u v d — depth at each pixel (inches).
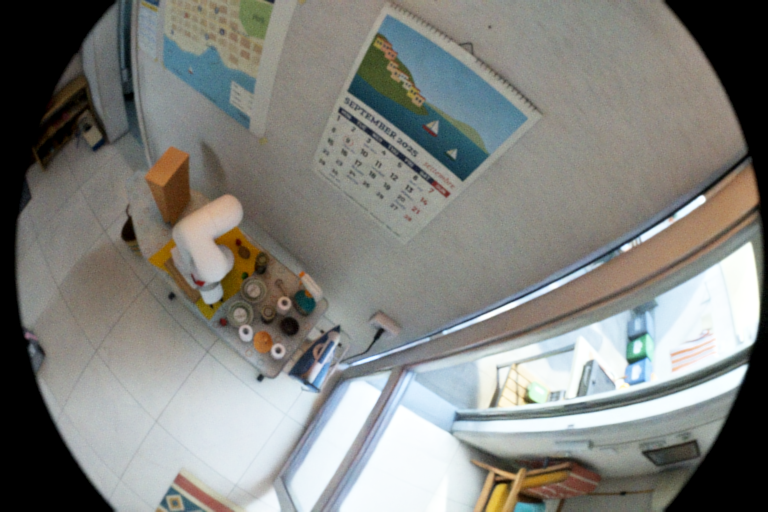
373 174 24.90
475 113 17.09
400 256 31.13
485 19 12.57
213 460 49.37
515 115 15.87
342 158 25.28
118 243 58.04
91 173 58.33
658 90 9.57
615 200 15.78
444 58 15.38
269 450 56.62
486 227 23.23
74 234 50.50
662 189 13.07
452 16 13.28
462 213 23.51
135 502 31.93
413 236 27.84
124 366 48.08
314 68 20.06
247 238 42.52
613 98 11.79
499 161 18.84
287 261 45.78
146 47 25.65
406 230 27.73
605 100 12.19
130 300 55.13
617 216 16.36
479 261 26.13
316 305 43.05
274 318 39.61
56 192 48.86
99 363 44.27
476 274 27.43
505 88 14.98
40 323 35.54
